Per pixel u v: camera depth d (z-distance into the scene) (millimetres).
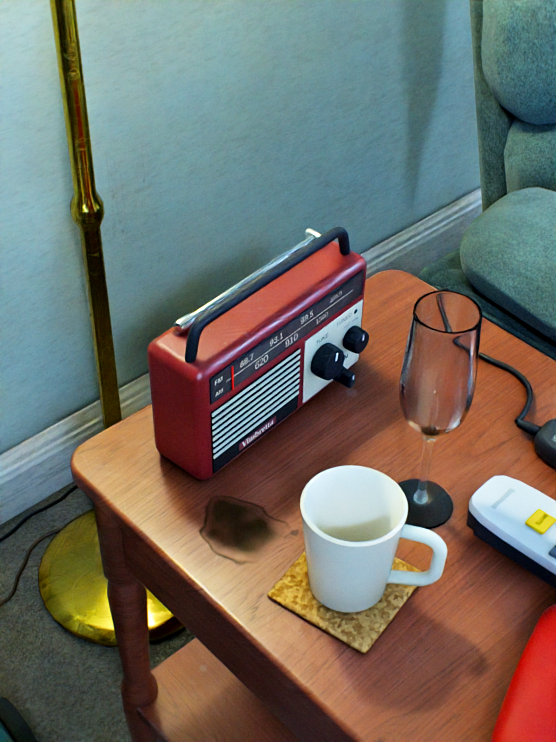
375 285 1217
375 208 2038
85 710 1496
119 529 1052
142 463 1011
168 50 1508
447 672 850
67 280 1593
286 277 1000
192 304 1814
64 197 1512
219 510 969
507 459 1021
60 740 1462
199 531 951
